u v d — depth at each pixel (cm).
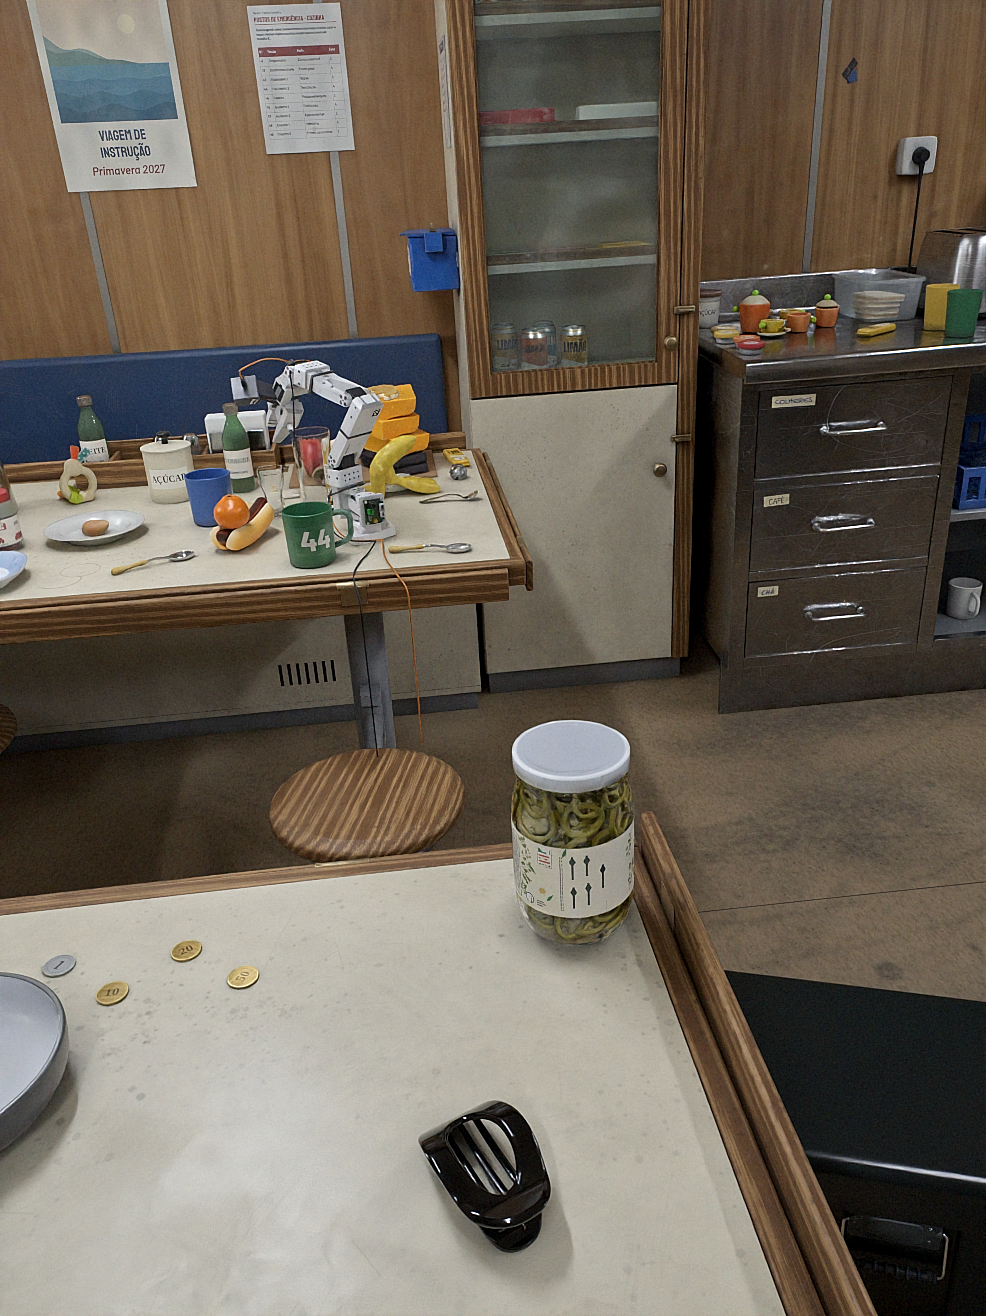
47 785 259.0
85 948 88.5
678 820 231.6
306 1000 81.5
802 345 242.4
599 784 78.2
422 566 167.8
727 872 214.3
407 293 273.8
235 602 163.2
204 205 260.4
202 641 264.8
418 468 214.8
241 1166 68.5
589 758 80.2
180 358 270.0
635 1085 72.6
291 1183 67.1
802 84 263.8
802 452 241.3
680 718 272.9
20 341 268.9
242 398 178.2
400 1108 71.8
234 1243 63.7
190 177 257.3
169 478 203.9
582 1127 69.7
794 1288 59.6
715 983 76.2
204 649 265.7
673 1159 67.2
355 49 250.3
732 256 278.8
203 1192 66.9
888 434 241.7
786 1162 63.4
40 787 258.4
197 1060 76.7
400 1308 59.6
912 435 242.5
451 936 87.3
